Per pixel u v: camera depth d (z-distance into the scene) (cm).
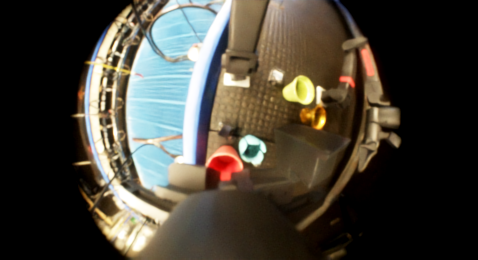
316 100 29.2
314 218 61.4
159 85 94.0
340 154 40.7
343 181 48.2
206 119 28.0
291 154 21.5
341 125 33.7
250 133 31.4
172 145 119.7
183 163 5.1
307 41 20.8
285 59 24.5
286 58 24.3
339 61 22.0
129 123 102.4
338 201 43.5
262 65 25.3
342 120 32.8
